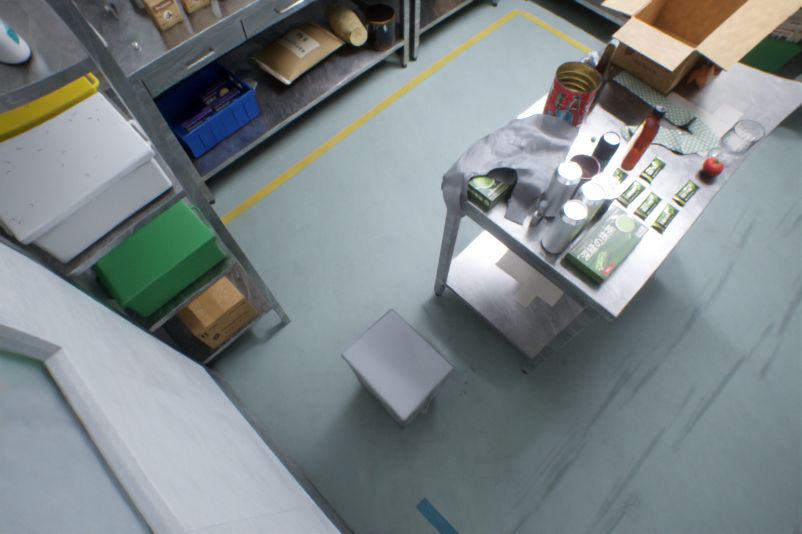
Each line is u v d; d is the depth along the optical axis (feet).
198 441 3.097
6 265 2.473
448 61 8.889
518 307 6.002
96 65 2.501
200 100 7.104
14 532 1.446
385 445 5.922
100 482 1.946
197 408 3.777
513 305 6.015
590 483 5.677
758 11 4.377
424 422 6.034
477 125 8.187
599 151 4.137
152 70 5.139
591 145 4.433
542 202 3.809
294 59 7.525
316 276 6.967
